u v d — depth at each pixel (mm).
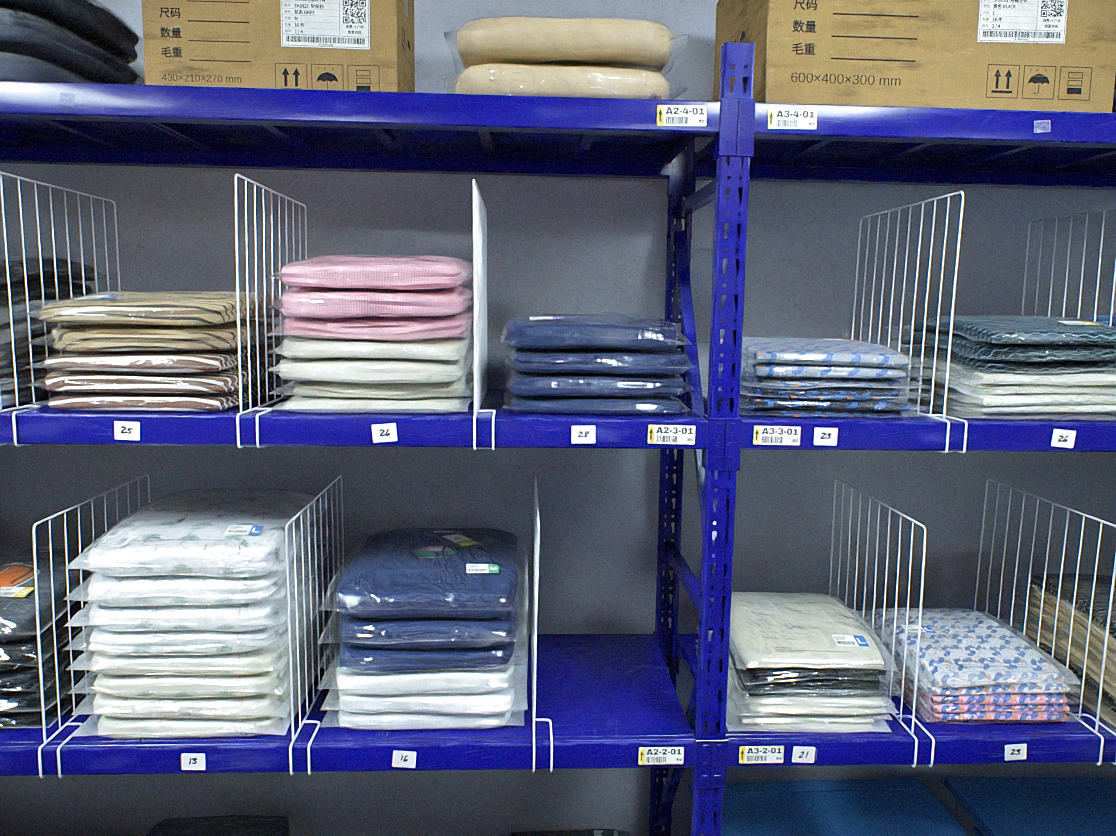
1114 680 1580
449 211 1893
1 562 1686
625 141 1680
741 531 2024
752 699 1527
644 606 2036
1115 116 1380
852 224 1942
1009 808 1874
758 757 1495
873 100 1401
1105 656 1517
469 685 1494
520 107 1331
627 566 2021
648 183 1907
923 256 1960
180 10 1421
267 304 1612
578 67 1370
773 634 1595
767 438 1420
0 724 1483
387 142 1649
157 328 1436
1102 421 1480
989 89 1409
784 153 1775
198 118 1311
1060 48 1406
